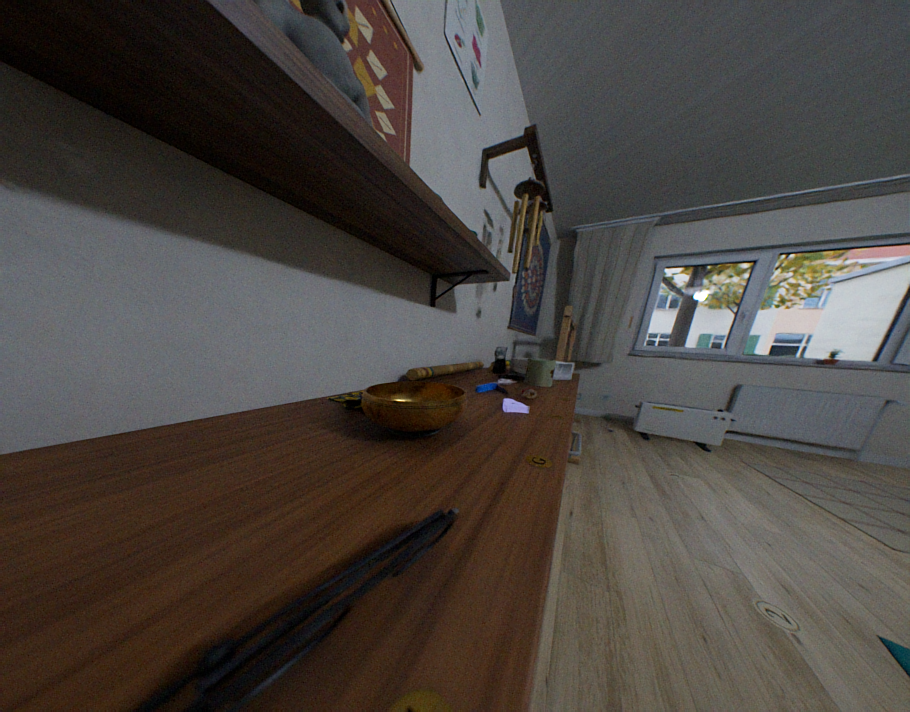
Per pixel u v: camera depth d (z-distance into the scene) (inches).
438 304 32.36
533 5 31.59
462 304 38.27
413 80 21.91
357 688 3.48
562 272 99.77
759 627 25.13
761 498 48.63
